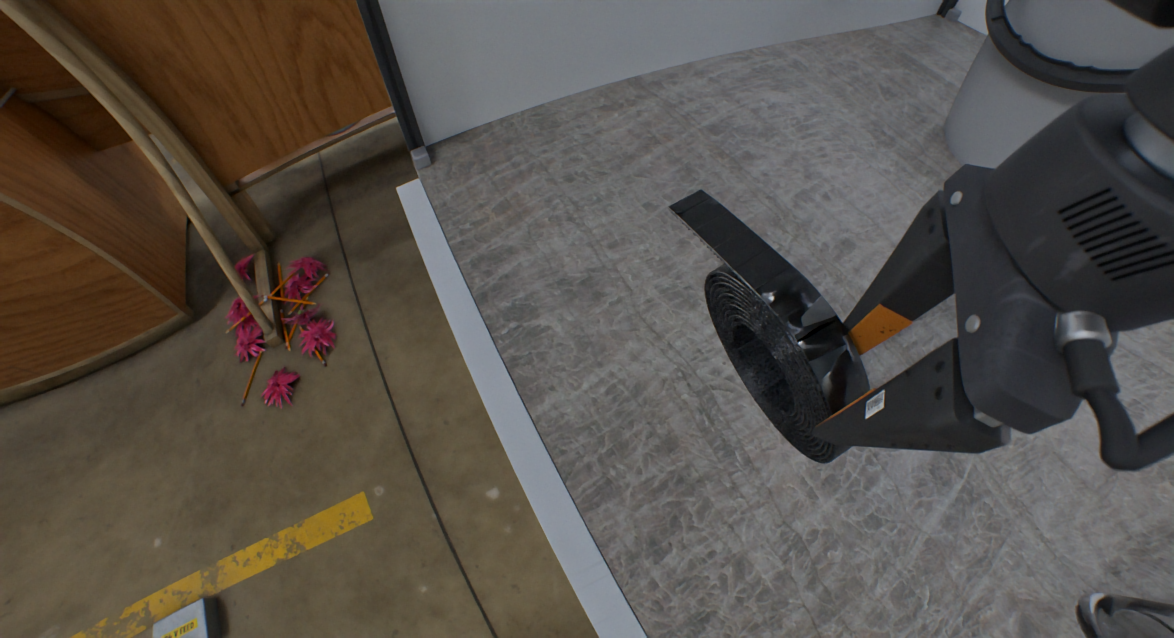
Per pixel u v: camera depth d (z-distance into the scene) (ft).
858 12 2.345
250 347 4.246
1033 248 0.354
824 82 2.131
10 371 3.757
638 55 2.040
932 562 1.073
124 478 3.654
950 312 1.456
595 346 1.436
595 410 1.338
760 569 1.109
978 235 0.451
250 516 3.503
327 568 3.317
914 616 1.011
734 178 1.770
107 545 3.365
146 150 3.025
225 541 3.387
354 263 4.796
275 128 4.026
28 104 3.445
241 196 4.410
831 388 0.725
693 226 0.924
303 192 5.419
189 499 3.560
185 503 3.541
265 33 3.348
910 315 0.678
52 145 3.419
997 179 0.396
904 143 1.902
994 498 1.140
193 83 3.323
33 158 3.204
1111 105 0.346
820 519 1.161
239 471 3.700
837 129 1.935
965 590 1.029
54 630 3.088
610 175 1.789
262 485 3.642
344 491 3.634
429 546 3.426
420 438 3.858
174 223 4.693
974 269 0.443
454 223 1.696
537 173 1.807
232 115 3.688
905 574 1.066
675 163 1.815
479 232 1.669
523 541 3.445
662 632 1.047
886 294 0.670
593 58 1.955
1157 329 1.393
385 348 4.284
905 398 0.524
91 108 3.641
